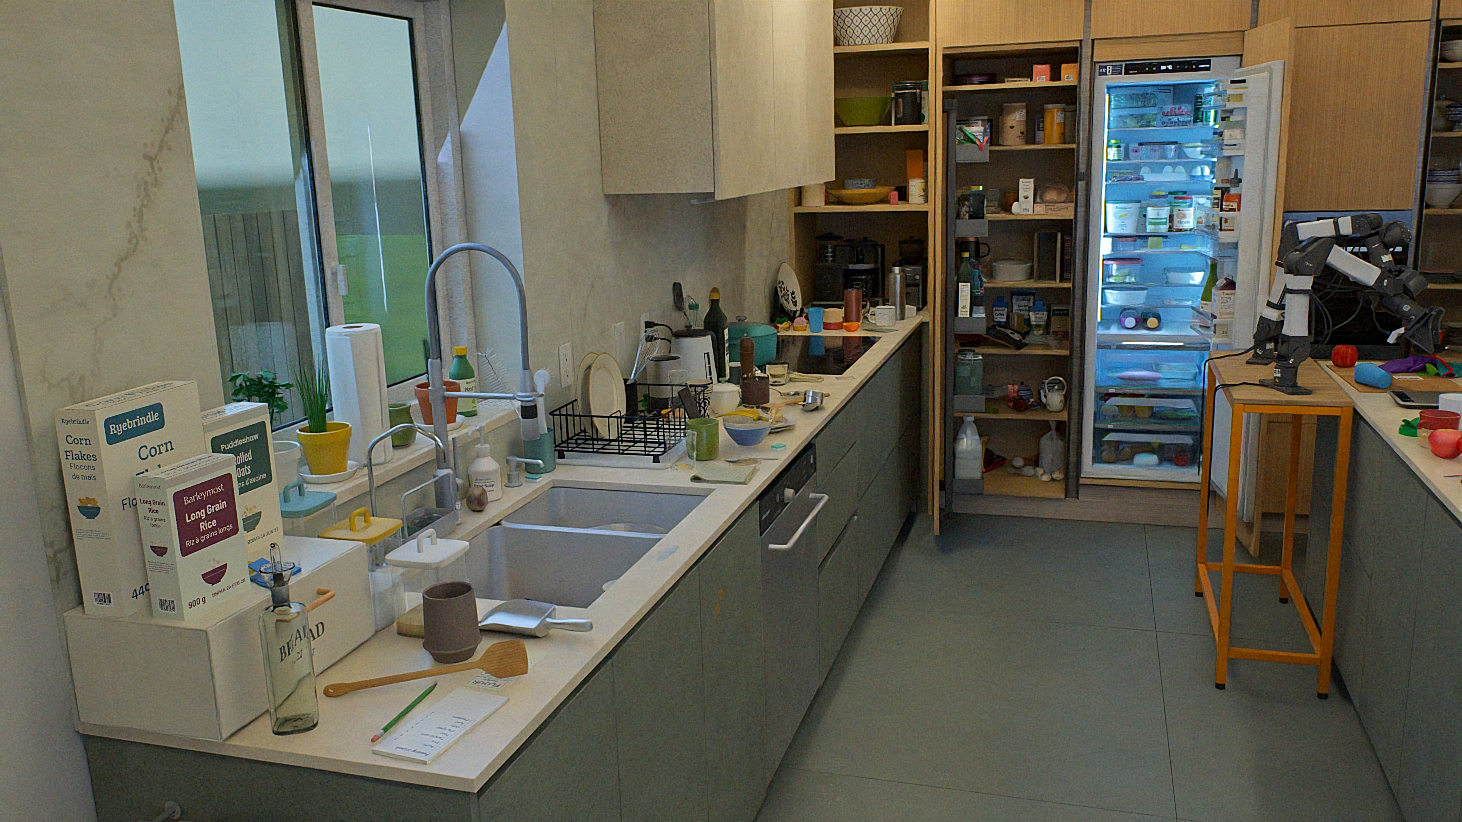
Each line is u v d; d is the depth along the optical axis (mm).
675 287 3997
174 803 1659
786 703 3106
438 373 2437
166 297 1814
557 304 3137
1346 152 4596
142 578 1632
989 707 3568
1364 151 4576
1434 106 4840
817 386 3817
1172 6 4669
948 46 4956
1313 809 2978
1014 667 3831
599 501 2819
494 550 2563
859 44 5267
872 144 5717
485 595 2542
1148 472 5146
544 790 1712
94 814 1731
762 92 3656
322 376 2278
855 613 4004
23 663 1606
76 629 1626
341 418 2366
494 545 2561
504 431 2877
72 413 1553
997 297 5627
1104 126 5004
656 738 2159
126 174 1732
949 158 4558
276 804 1606
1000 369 5738
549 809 1731
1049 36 4829
